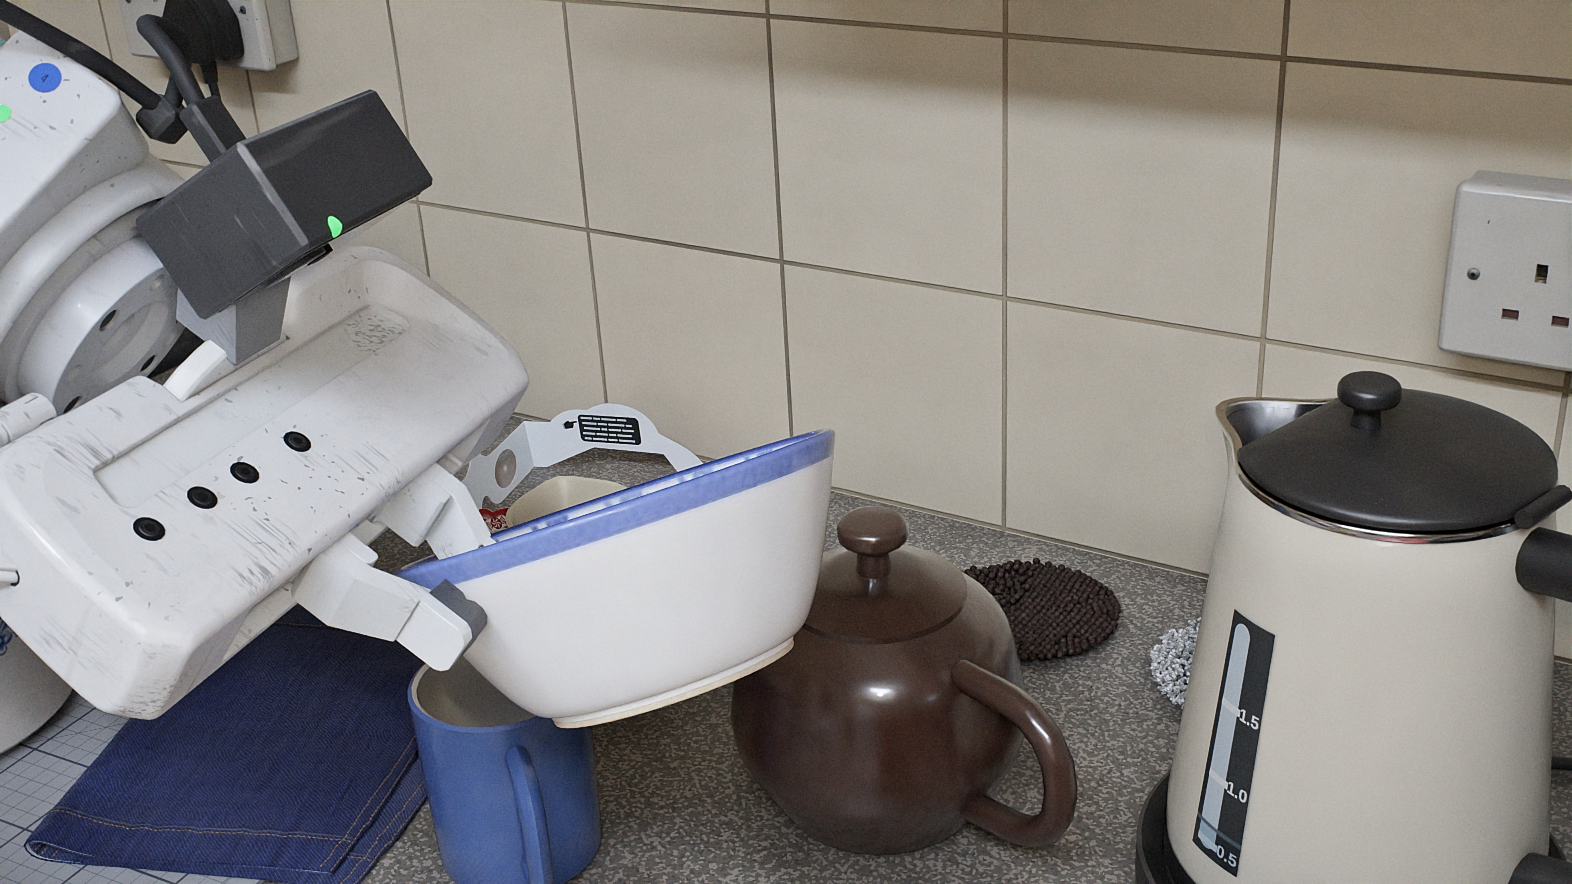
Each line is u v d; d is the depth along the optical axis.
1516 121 0.816
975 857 0.797
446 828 0.778
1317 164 0.875
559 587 0.499
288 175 0.451
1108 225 0.950
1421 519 0.618
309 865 0.806
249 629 0.483
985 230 0.992
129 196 0.494
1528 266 0.806
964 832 0.813
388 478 0.514
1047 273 0.982
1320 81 0.857
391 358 0.556
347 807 0.842
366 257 0.574
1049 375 1.008
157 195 0.504
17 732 0.898
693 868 0.800
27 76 0.470
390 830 0.832
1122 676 0.922
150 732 0.898
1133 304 0.961
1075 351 0.993
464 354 0.578
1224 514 0.690
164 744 0.893
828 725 0.751
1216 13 0.871
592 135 1.118
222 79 1.285
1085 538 1.041
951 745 0.756
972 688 0.744
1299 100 0.867
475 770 0.751
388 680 0.943
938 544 1.060
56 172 0.467
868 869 0.793
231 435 0.495
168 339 0.551
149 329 0.538
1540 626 0.650
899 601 0.766
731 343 1.126
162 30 0.464
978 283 1.009
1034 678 0.925
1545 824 0.695
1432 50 0.823
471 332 0.587
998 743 0.773
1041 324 0.997
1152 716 0.888
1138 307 0.960
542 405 1.243
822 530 0.550
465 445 0.580
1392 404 0.660
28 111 0.468
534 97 1.131
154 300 0.517
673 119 1.079
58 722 0.930
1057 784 0.719
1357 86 0.849
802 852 0.806
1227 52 0.876
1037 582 0.999
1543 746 0.675
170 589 0.439
